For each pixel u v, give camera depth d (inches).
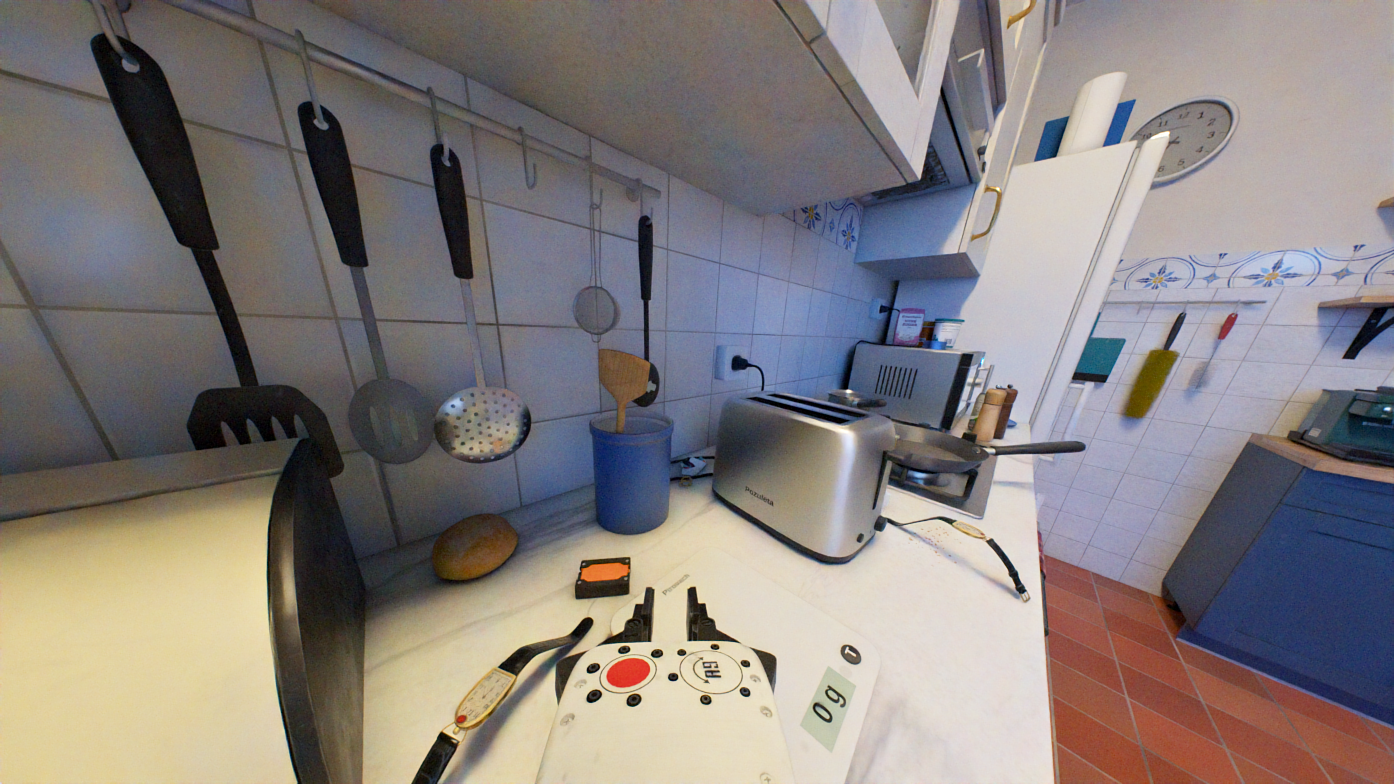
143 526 7.11
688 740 4.59
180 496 8.00
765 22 10.75
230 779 5.91
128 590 6.26
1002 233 48.14
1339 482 41.74
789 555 17.52
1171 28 53.29
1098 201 41.52
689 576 14.70
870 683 10.64
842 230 41.28
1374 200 44.94
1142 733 41.09
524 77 13.88
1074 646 52.49
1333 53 45.18
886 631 13.34
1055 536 73.37
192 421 10.06
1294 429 51.64
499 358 17.71
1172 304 57.53
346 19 11.62
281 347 12.42
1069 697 44.81
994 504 24.34
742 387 34.53
